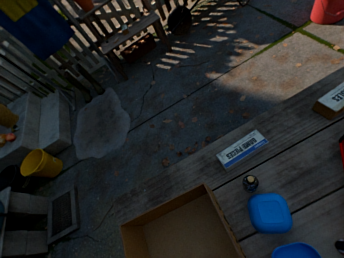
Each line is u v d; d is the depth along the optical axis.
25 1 1.480
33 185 1.946
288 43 1.683
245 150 0.516
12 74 2.297
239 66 1.760
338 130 0.493
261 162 0.525
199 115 1.652
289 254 0.405
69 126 2.238
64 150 2.088
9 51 1.817
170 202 0.458
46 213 1.704
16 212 1.483
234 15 2.162
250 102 1.531
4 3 1.434
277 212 0.417
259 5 2.087
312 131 0.514
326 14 1.564
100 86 2.407
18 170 1.831
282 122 0.557
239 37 1.953
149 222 0.551
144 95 2.047
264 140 0.510
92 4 1.836
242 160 0.522
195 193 0.481
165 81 2.035
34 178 1.966
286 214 0.412
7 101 2.541
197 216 0.511
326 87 0.560
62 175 1.907
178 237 0.503
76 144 2.059
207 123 1.582
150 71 2.219
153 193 0.596
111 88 2.337
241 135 0.584
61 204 1.668
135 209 0.591
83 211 1.601
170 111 1.797
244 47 1.856
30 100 2.286
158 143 1.665
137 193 0.616
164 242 0.509
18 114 2.142
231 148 0.533
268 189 0.485
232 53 1.876
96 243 1.417
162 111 1.835
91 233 1.473
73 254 1.441
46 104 2.382
